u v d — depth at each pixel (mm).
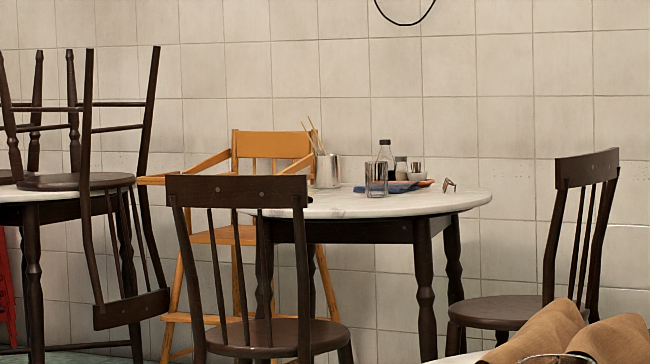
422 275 3935
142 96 5472
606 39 4490
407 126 4887
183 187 3572
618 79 4482
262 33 5159
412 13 4836
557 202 3733
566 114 4583
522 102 4658
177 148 5409
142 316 4708
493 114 4716
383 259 4987
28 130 4774
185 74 5356
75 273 5736
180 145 5400
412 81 4861
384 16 4841
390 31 4886
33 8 5717
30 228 4583
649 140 4449
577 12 4531
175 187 3585
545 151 4633
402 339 4979
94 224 5659
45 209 4651
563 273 4642
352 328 5081
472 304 4095
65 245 5750
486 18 4696
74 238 5721
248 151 5051
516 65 4657
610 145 4516
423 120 4855
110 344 5005
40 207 4631
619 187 4514
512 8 4645
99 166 5617
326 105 5048
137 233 4742
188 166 5390
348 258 5061
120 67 5514
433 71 4816
